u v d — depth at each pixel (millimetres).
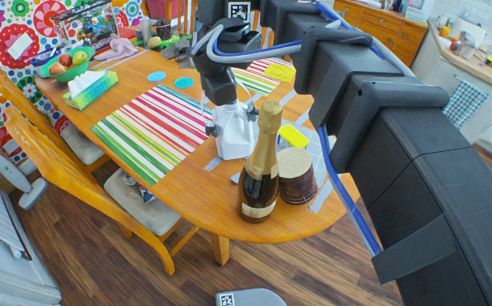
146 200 858
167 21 1217
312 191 510
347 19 2062
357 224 104
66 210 1306
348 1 1918
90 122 769
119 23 1625
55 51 1077
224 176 621
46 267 1042
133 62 1078
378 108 88
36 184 1378
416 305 64
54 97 896
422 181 67
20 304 632
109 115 792
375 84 87
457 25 1230
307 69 156
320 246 1203
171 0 1301
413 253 67
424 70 1397
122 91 898
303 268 1124
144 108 816
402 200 77
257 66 1029
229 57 188
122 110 810
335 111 130
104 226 1255
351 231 1255
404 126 80
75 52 1019
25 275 814
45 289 855
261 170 393
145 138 712
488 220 50
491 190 58
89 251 1142
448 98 88
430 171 65
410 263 67
